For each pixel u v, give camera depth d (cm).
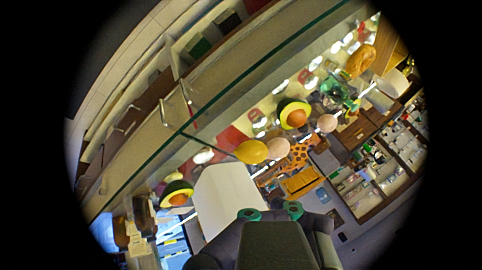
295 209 8.8
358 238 295.9
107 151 51.0
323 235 7.1
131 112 50.2
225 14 51.1
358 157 156.3
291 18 33.5
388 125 150.8
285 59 26.0
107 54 68.4
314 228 7.6
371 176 171.6
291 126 31.0
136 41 72.5
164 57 62.8
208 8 69.3
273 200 12.7
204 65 39.8
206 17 52.3
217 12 52.5
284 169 45.8
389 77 37.2
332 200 363.6
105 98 85.3
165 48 60.1
